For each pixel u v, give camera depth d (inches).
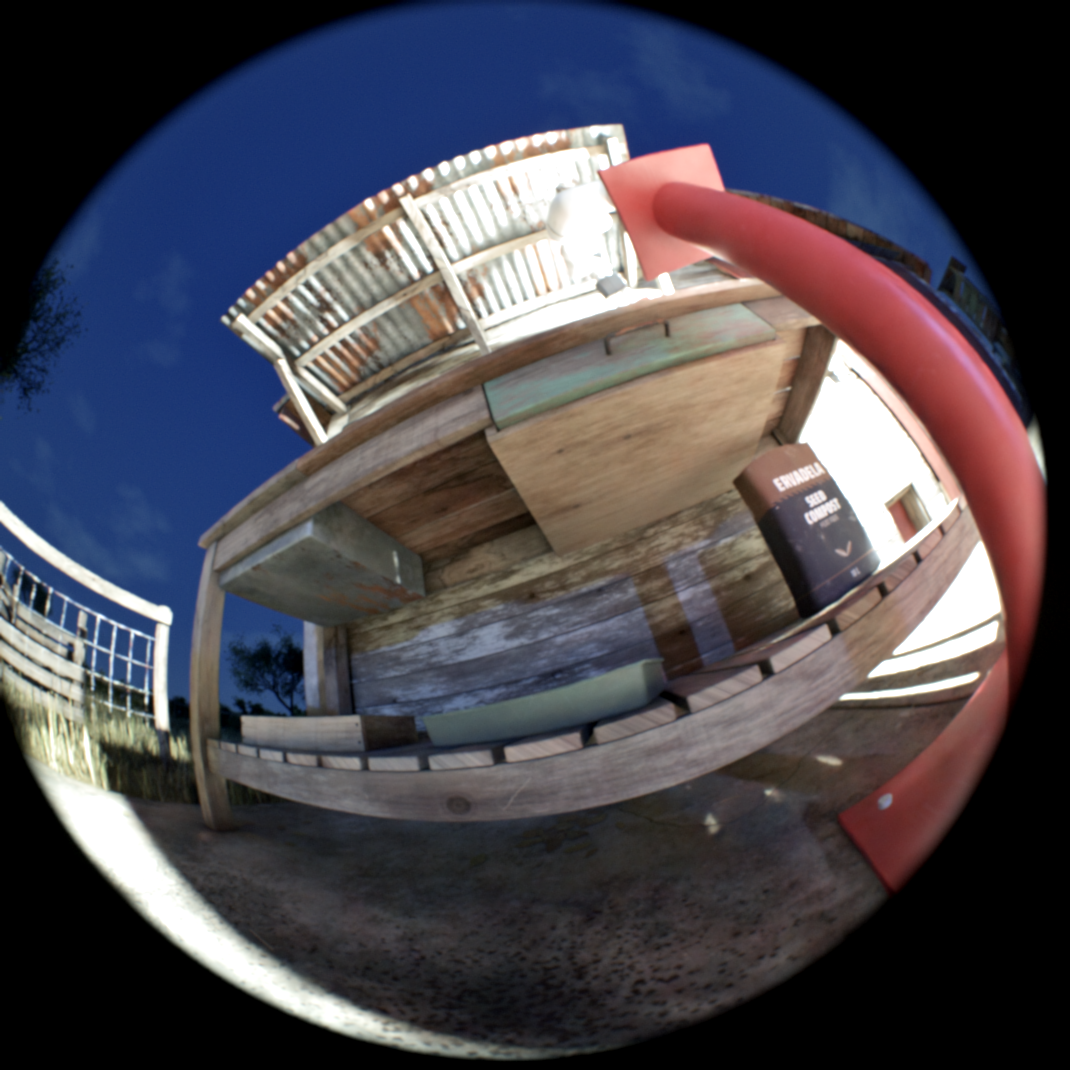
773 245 7.00
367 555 31.64
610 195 11.93
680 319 19.71
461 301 52.73
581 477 26.44
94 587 33.13
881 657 7.36
